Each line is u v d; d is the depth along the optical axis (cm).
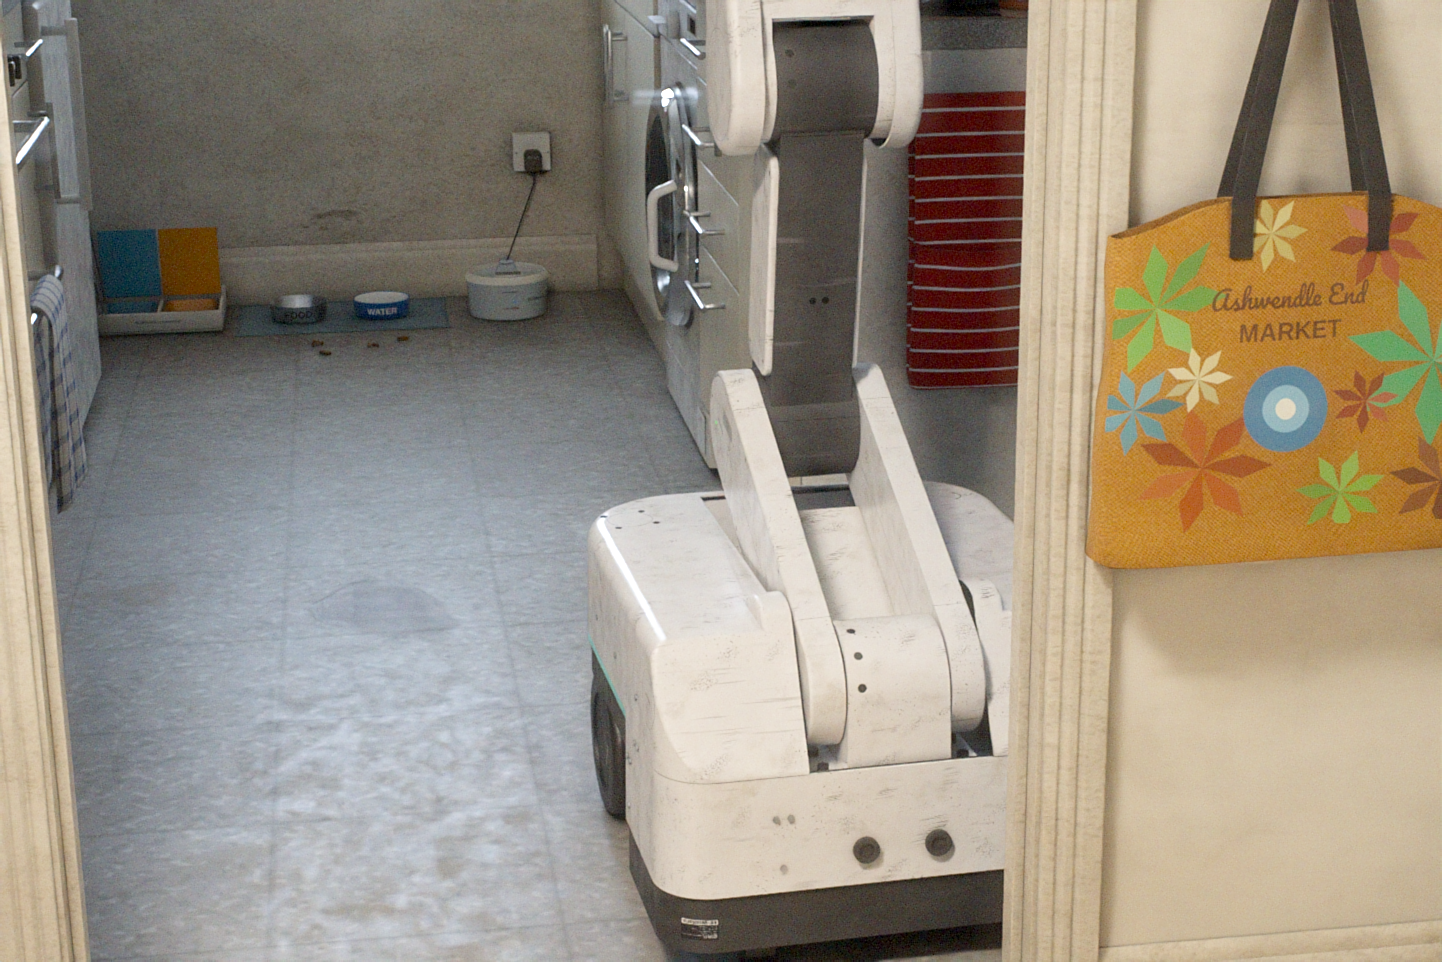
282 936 277.3
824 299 284.5
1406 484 227.2
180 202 575.6
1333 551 227.3
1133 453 222.3
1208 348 221.3
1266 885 245.6
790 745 259.5
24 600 217.1
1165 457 222.7
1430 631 240.1
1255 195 218.8
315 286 584.9
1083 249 222.2
